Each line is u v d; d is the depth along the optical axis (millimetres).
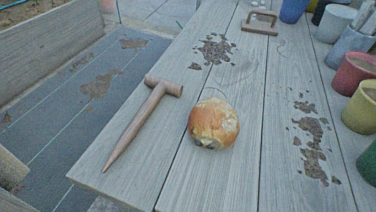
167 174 301
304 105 430
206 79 473
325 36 629
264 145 349
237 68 507
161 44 2086
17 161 260
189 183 290
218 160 320
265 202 282
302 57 572
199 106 330
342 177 322
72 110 1370
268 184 301
